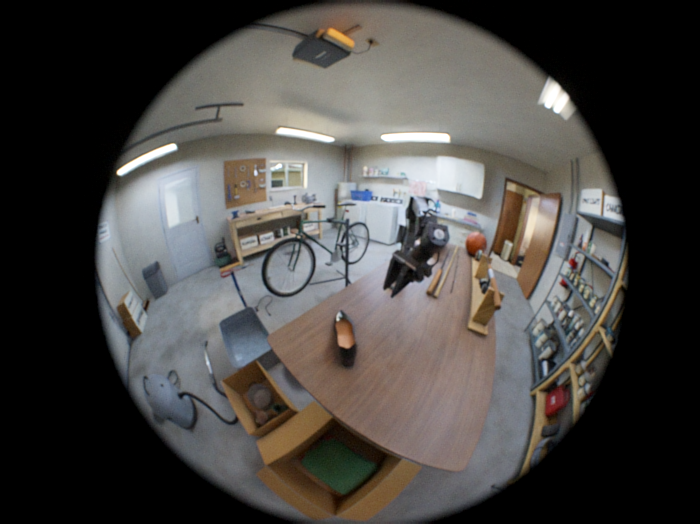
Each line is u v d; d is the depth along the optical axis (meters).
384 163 3.504
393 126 2.121
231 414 0.443
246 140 1.801
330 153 3.553
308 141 2.895
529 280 1.730
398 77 0.727
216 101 0.457
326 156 3.504
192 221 1.586
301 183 3.441
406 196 3.524
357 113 1.704
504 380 0.708
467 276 0.917
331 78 0.782
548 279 1.191
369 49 0.348
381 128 2.288
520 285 2.066
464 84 0.517
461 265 1.072
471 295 0.715
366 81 0.859
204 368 0.650
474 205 2.594
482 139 1.550
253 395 0.644
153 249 0.922
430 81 0.672
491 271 0.598
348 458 0.341
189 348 0.721
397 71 0.629
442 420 0.224
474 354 0.402
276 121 1.627
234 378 0.576
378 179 3.797
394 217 3.270
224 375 0.697
